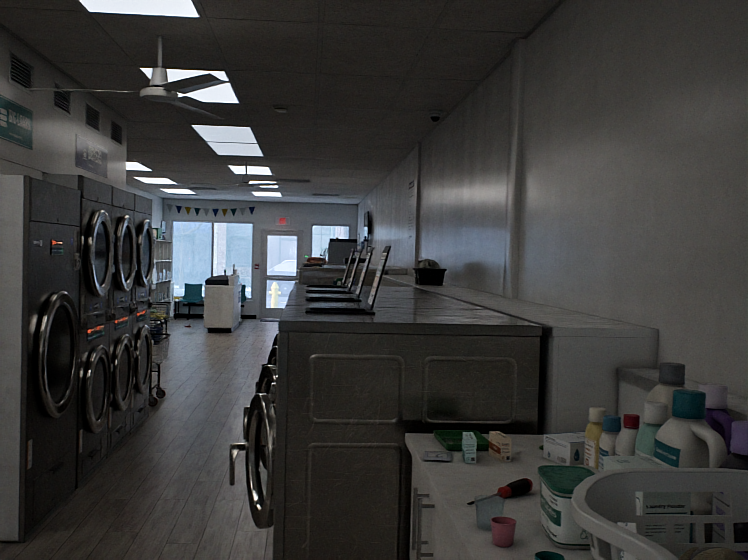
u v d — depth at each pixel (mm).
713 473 1244
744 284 2215
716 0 2409
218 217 19500
